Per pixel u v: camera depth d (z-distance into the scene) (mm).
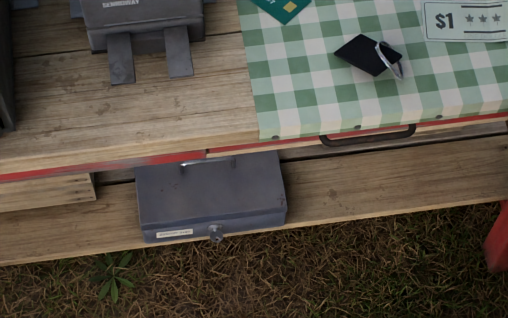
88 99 1227
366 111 1221
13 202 1738
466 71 1250
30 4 1291
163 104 1224
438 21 1287
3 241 1739
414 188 1796
